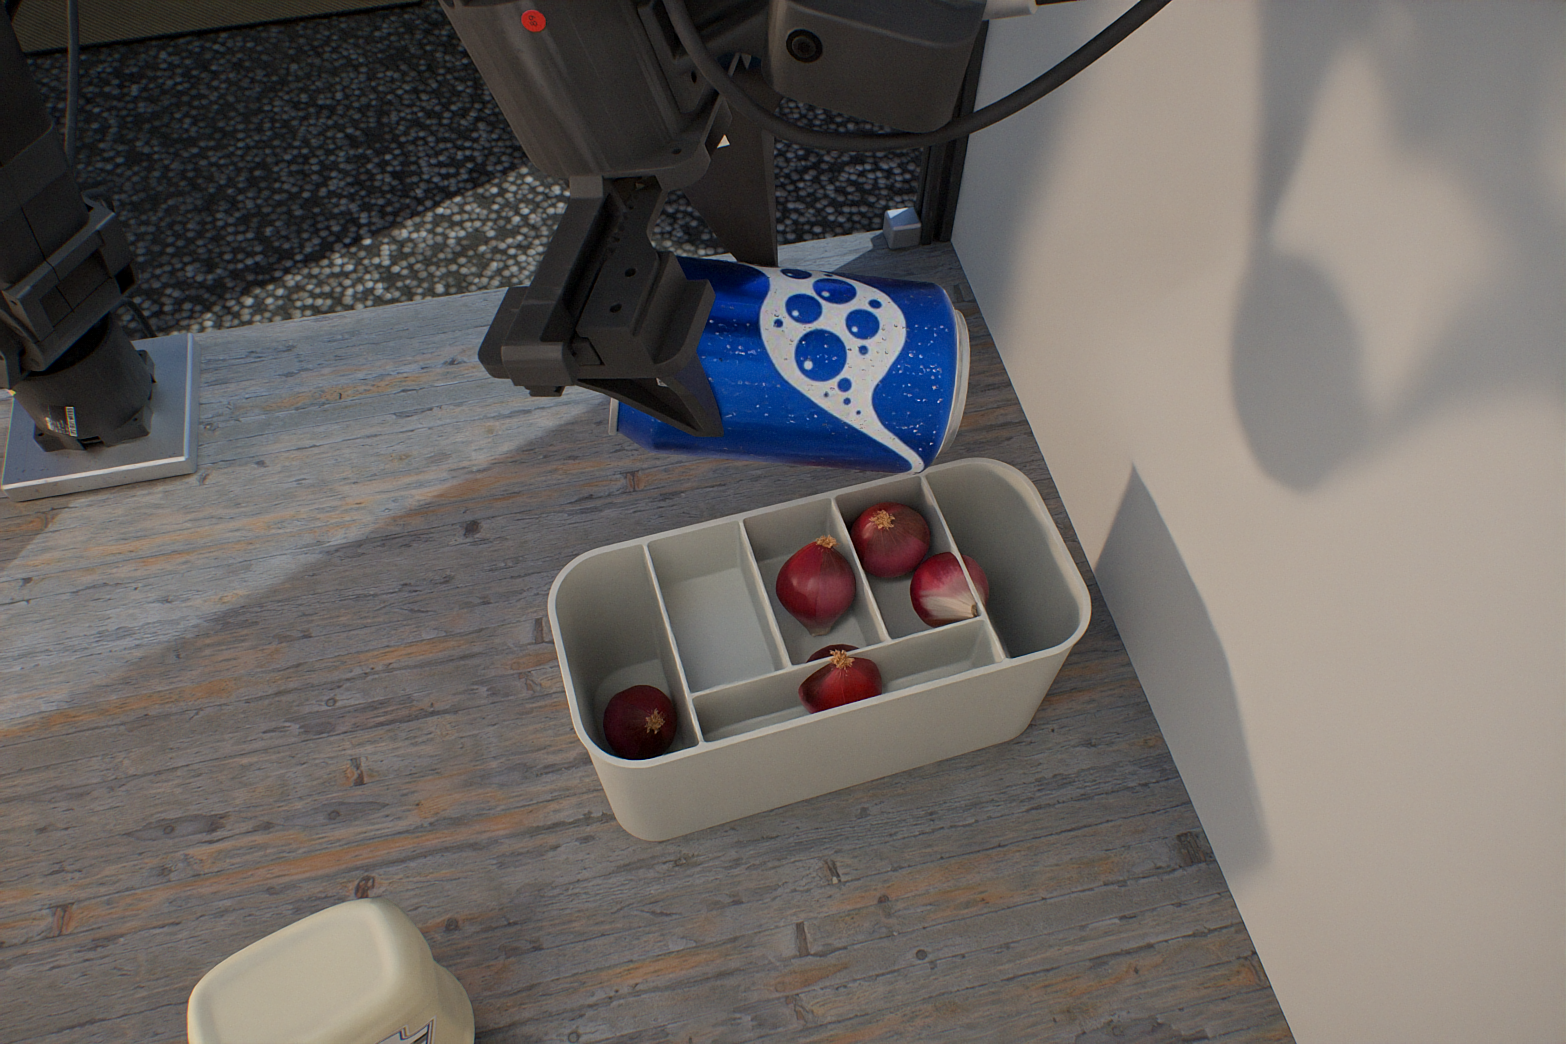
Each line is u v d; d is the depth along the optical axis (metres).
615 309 0.303
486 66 0.300
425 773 0.578
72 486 0.655
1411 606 0.389
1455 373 0.350
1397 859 0.422
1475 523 0.353
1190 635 0.545
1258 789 0.509
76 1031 0.514
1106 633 0.625
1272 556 0.465
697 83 0.311
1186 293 0.493
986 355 0.726
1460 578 0.364
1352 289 0.389
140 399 0.659
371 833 0.562
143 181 1.827
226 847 0.557
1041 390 0.669
